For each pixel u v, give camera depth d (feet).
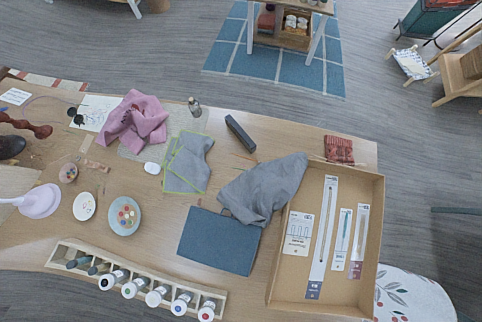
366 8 7.765
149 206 2.058
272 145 2.282
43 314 4.051
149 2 6.784
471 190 5.089
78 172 2.152
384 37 7.137
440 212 4.653
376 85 6.219
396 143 5.536
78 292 4.158
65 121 2.380
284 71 6.203
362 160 2.243
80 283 4.217
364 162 2.236
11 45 6.672
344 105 5.884
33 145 2.261
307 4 4.167
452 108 6.039
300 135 2.324
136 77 6.169
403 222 4.787
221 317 1.587
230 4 7.483
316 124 5.652
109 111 2.415
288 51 6.505
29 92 2.532
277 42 5.955
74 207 1.941
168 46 6.610
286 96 5.919
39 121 2.378
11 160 2.045
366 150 2.283
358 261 1.874
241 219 1.868
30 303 4.121
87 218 1.905
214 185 2.141
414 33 6.716
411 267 4.412
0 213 1.920
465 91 5.213
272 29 5.825
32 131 2.327
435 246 4.578
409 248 4.563
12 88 2.541
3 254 1.863
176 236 1.972
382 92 6.135
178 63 6.317
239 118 2.379
